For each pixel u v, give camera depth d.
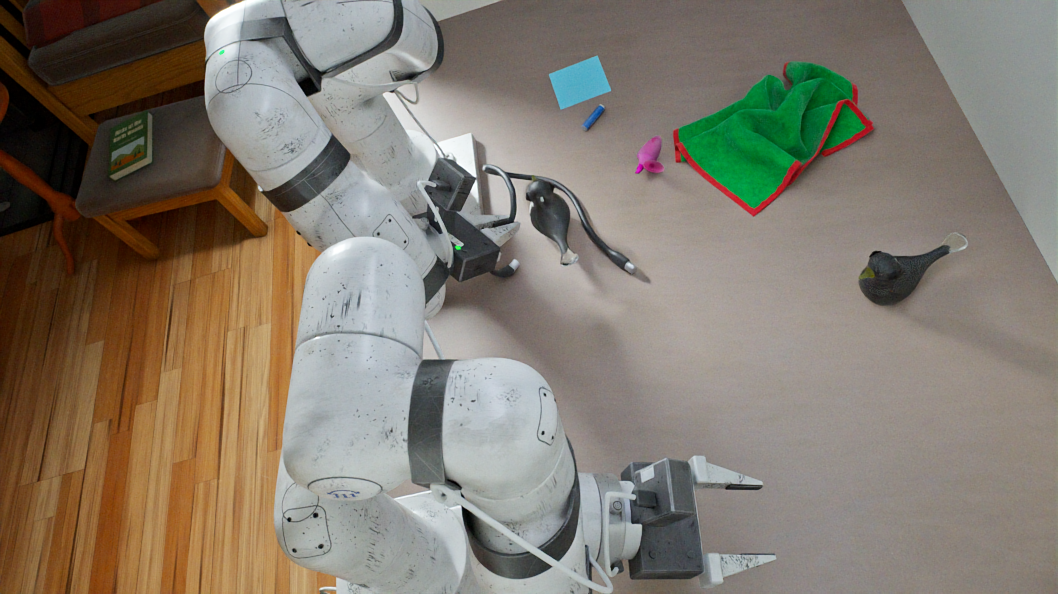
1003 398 0.811
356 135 0.961
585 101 1.158
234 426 2.014
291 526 0.623
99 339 2.285
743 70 1.106
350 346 0.481
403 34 0.742
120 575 1.896
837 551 0.784
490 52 1.262
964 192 0.930
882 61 1.050
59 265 2.484
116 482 2.029
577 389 0.943
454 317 1.039
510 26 1.278
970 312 0.861
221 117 0.650
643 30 1.194
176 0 2.221
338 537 0.629
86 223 2.545
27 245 2.572
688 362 0.921
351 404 0.462
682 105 1.106
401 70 0.896
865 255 0.926
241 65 0.656
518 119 1.176
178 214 2.449
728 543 0.815
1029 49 0.784
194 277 2.302
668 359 0.930
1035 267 0.866
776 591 0.782
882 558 0.771
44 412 2.209
